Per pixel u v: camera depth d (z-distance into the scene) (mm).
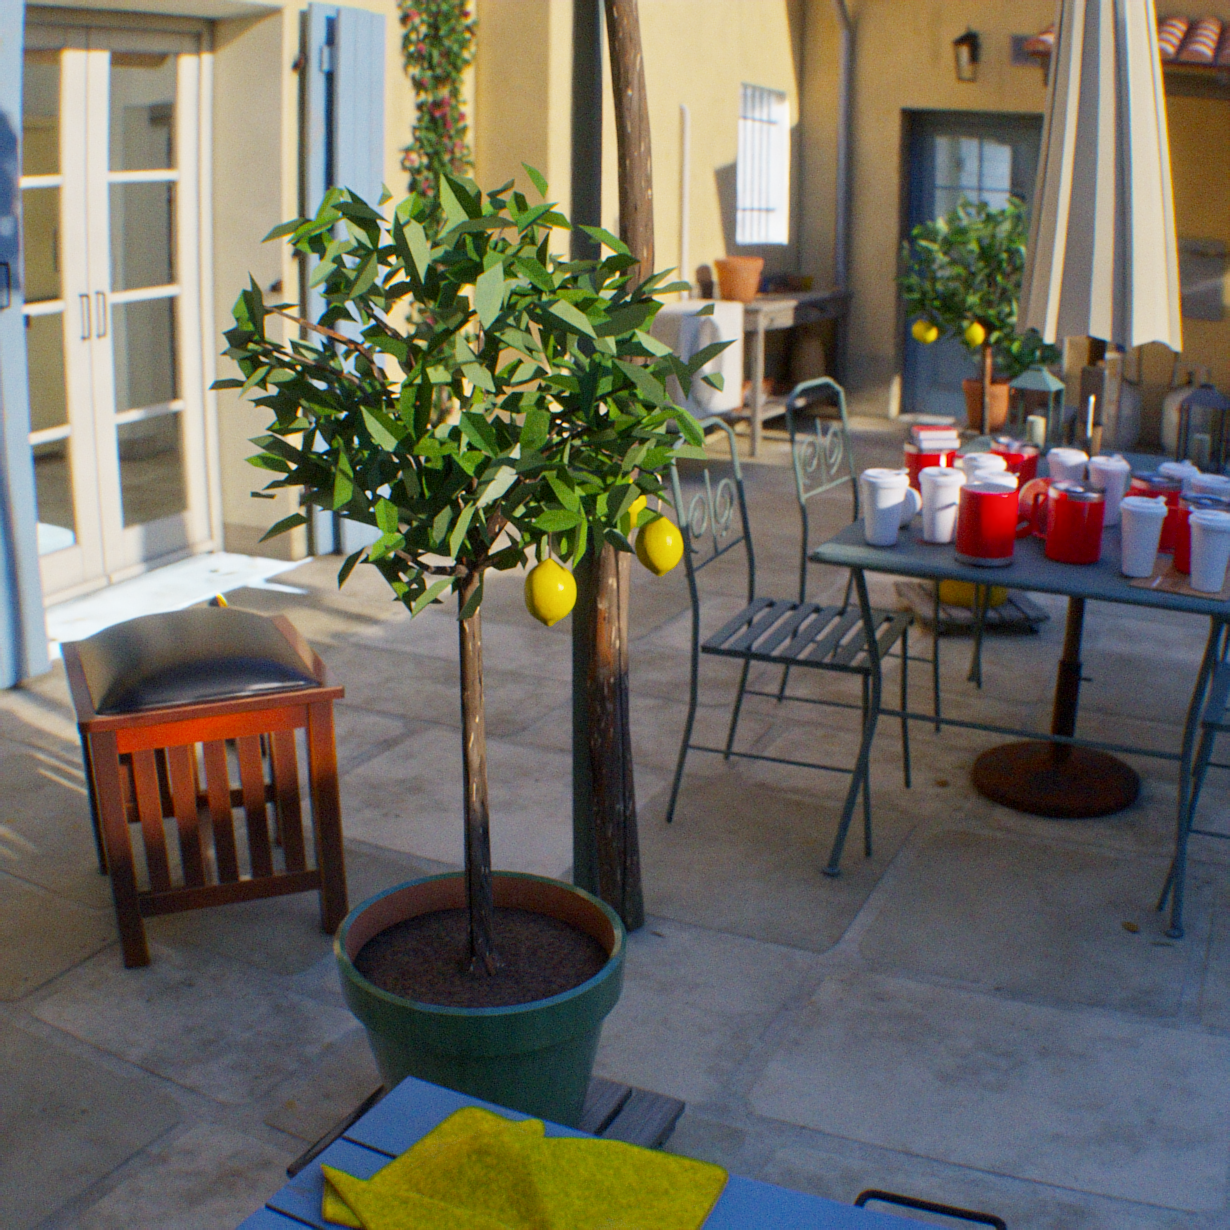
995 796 3357
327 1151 1294
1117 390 7363
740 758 3634
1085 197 2927
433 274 1729
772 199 8802
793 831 3214
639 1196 1243
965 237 4326
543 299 1627
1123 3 2791
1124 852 3084
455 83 5863
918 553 2729
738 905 2873
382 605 4926
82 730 2374
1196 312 8043
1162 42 6361
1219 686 2838
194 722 2483
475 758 1804
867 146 8679
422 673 4233
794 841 3164
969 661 4390
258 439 1594
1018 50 8062
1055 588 2532
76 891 2829
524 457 1506
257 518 5490
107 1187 1915
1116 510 2982
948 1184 1984
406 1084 1413
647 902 2884
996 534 2605
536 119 5981
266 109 4975
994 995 2519
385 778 3474
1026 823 3239
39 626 4063
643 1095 2105
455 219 1443
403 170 5696
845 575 5363
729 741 3584
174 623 2693
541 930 1997
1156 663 4376
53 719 3790
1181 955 2619
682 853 3104
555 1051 1781
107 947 2619
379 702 3988
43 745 3603
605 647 2588
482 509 1660
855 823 3254
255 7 4762
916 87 8427
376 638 4556
